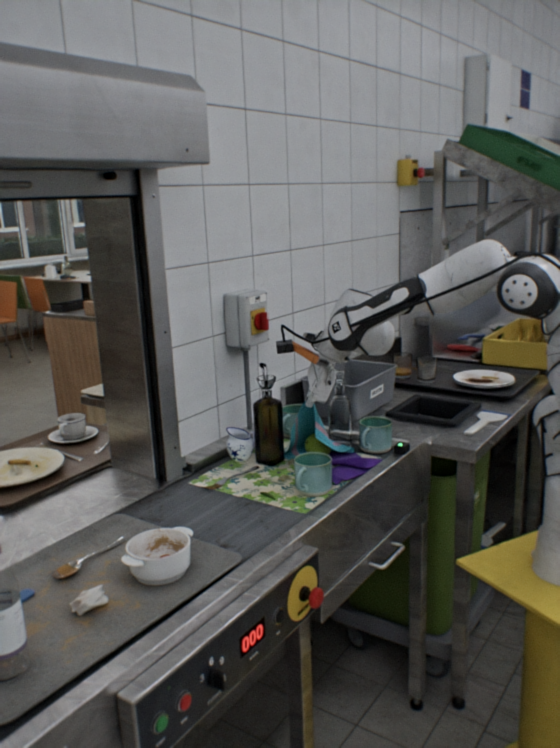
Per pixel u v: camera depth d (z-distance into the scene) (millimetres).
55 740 900
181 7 1638
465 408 2156
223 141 1818
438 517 2054
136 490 1672
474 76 3118
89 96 1220
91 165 1353
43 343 8051
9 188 1281
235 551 1365
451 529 2073
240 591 1215
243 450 1801
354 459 1737
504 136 2920
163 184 1655
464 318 3080
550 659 1509
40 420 5136
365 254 2550
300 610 1329
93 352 4171
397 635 2206
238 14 1810
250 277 1983
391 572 2208
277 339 2134
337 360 1688
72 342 4264
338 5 2204
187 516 1526
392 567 2200
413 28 2664
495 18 3393
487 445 1921
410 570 1989
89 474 1818
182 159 1431
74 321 4205
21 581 1278
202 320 1830
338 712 2107
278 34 1962
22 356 7392
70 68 1189
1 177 1265
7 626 984
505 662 2297
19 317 8264
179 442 1732
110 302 1679
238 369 1986
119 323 1678
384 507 1691
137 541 1309
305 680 1458
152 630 1085
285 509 1539
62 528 1491
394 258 2758
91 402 2374
